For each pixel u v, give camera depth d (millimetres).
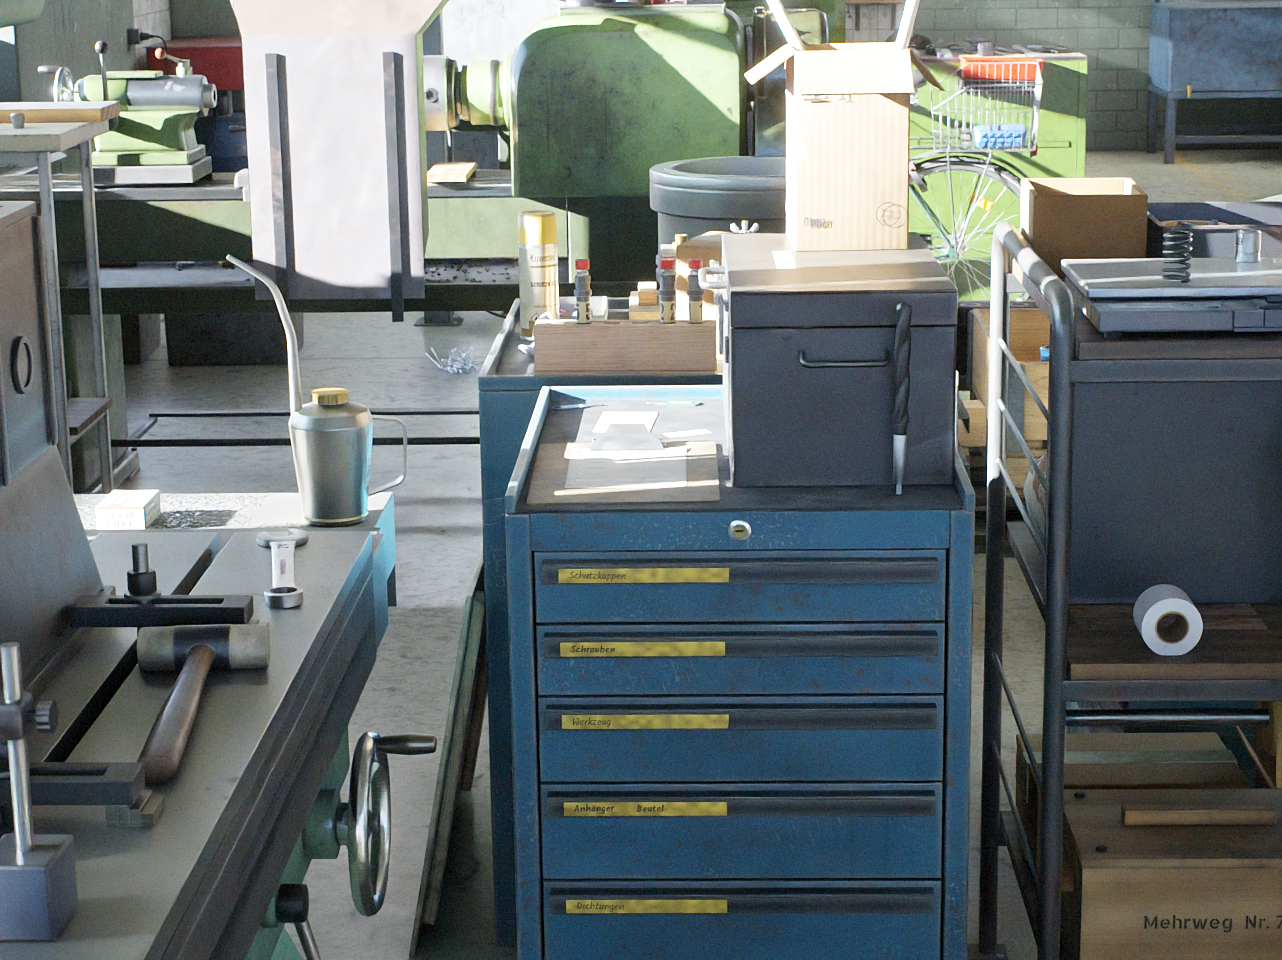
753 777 2978
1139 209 3387
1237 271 3119
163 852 1819
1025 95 9122
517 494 2946
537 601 2934
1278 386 3214
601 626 2939
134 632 2361
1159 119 15236
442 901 4115
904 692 2948
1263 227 3336
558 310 4111
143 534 2721
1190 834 3230
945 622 2956
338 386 8393
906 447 2949
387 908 4090
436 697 5152
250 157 6276
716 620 2933
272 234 6320
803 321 2953
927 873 3000
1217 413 3225
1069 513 2999
